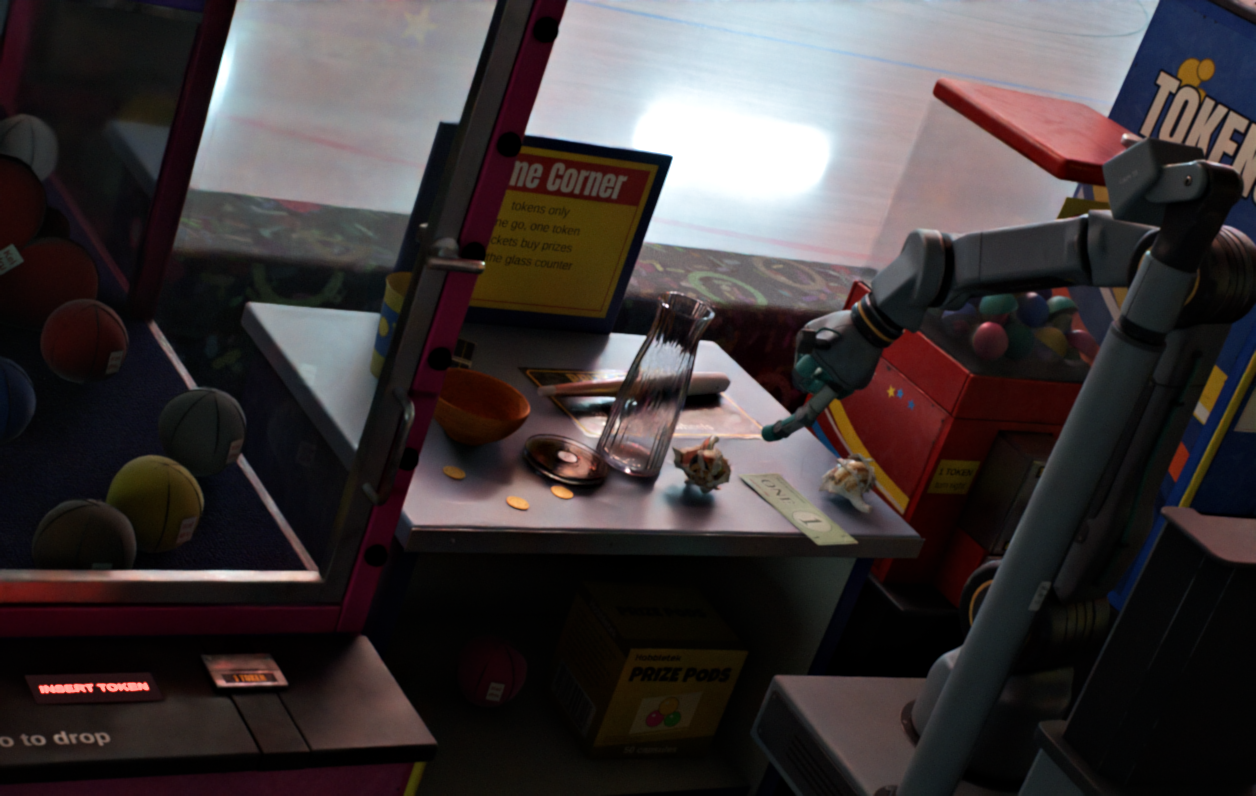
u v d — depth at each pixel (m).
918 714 2.220
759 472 2.525
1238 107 2.836
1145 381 1.862
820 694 2.235
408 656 2.702
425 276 1.811
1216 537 1.878
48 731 1.693
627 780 2.610
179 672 1.826
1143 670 1.900
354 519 1.908
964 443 2.681
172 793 1.749
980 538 2.719
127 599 1.830
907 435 2.716
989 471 2.712
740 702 2.715
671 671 2.608
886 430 2.750
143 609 1.842
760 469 2.534
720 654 2.632
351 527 1.911
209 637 1.890
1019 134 2.575
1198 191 1.786
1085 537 2.085
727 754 2.731
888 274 2.268
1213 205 1.797
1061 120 2.701
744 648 2.652
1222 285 1.975
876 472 2.762
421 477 2.220
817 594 2.599
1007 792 2.179
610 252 2.697
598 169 2.622
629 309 2.939
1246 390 2.807
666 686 2.617
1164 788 1.956
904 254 2.263
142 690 1.782
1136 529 2.096
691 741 2.689
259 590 1.896
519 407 2.359
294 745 1.785
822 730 2.168
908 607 2.703
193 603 1.873
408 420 1.834
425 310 1.829
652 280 3.017
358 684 1.901
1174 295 1.825
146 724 1.743
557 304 2.698
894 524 2.518
